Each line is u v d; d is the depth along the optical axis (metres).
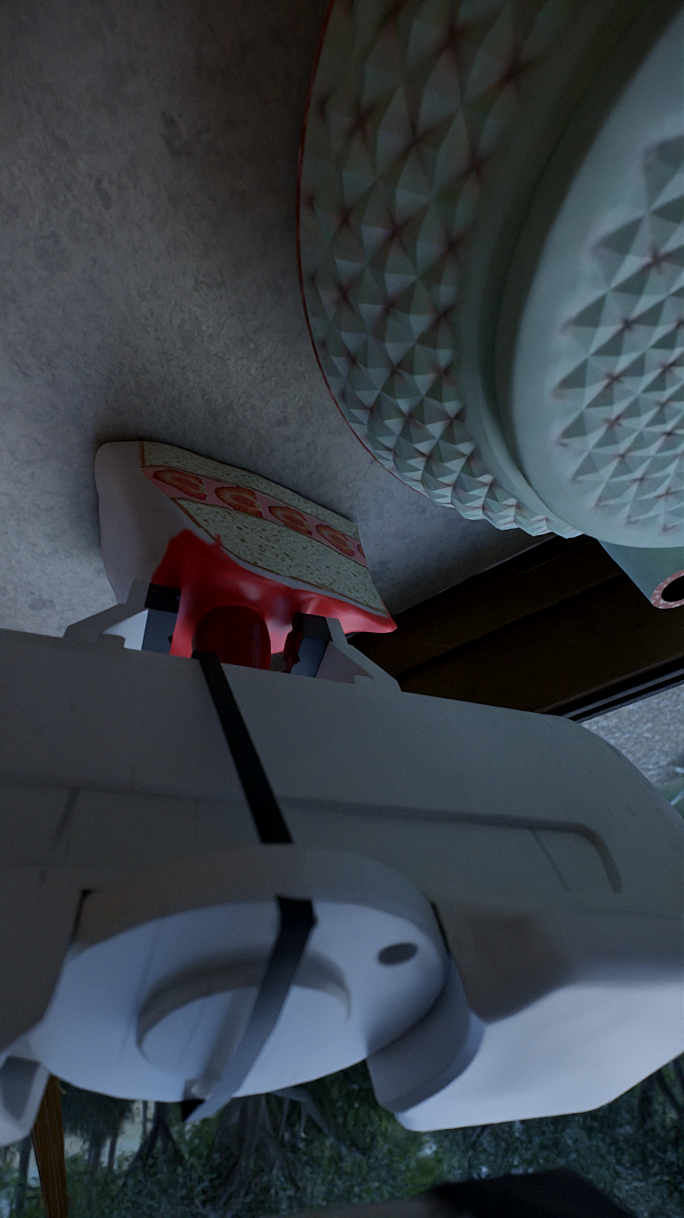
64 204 0.145
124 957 0.067
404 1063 0.092
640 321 0.087
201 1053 0.079
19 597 0.242
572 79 0.076
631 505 0.118
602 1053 0.088
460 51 0.082
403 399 0.121
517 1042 0.080
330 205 0.107
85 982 0.069
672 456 0.107
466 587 0.271
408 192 0.093
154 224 0.150
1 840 0.076
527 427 0.102
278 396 0.191
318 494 0.224
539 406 0.098
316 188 0.111
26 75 0.127
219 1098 0.082
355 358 0.125
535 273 0.083
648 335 0.088
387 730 0.120
